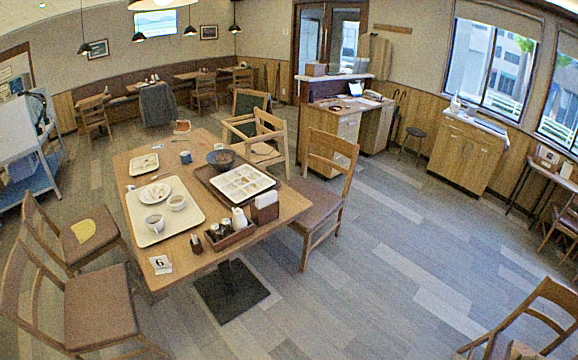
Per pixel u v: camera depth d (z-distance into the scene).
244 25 4.992
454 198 2.257
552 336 0.697
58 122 3.418
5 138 1.238
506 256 1.482
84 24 2.952
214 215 0.950
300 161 2.669
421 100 2.751
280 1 3.896
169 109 3.418
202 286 1.372
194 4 4.331
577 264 1.116
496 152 1.855
